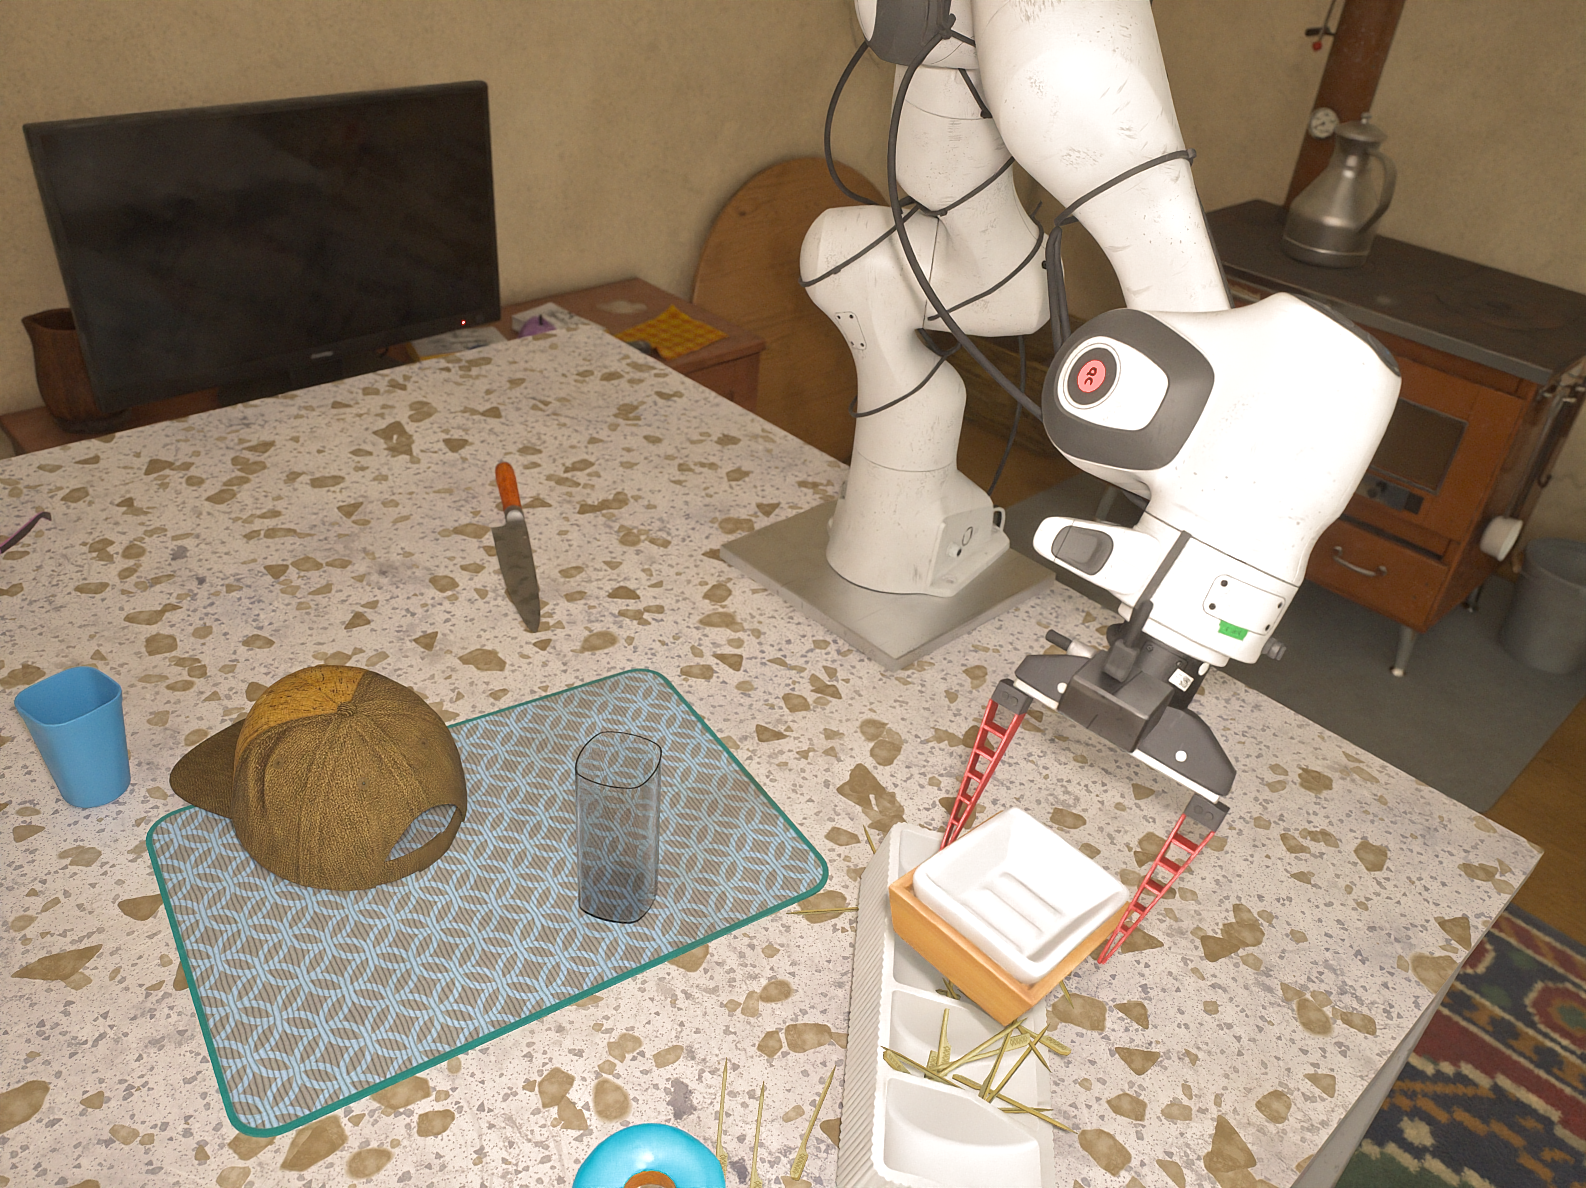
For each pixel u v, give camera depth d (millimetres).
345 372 2214
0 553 1204
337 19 2102
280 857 914
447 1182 752
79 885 918
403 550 1337
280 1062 807
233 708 1098
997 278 1128
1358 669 2715
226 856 950
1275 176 3211
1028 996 616
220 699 1107
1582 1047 1900
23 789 994
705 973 900
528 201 2528
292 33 2062
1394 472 2503
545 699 1142
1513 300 2532
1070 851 714
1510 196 2836
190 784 996
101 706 938
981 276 1123
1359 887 1033
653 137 2676
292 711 921
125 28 1889
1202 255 766
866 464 1271
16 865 928
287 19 2046
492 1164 764
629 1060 834
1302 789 1133
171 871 933
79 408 1941
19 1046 803
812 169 3012
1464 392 2350
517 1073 819
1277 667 2694
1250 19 3123
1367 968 959
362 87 2185
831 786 1081
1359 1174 1684
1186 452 627
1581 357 2348
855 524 1309
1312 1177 1348
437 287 2206
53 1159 743
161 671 1132
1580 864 2255
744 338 2559
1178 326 649
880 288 1152
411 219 2110
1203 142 3320
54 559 1266
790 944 930
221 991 849
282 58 2069
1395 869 1055
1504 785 2420
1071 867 711
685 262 2903
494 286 2288
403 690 974
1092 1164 800
